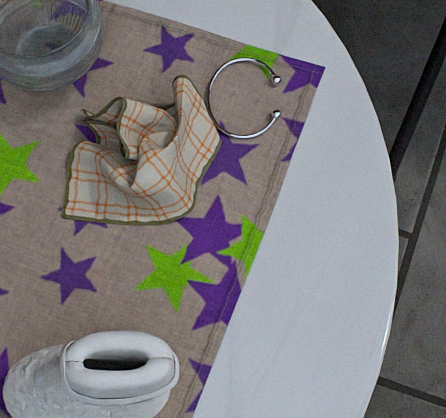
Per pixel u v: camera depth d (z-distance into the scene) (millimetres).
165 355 602
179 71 799
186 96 749
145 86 795
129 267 737
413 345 1448
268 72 797
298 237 745
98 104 789
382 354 710
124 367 695
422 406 1414
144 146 724
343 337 715
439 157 1562
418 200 1533
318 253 740
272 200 755
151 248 742
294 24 815
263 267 736
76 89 795
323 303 725
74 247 744
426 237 1511
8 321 723
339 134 776
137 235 747
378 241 742
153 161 715
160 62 803
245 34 812
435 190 1540
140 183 715
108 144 772
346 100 788
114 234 747
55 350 662
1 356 713
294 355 711
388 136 1575
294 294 728
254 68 799
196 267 736
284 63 800
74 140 778
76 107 789
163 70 800
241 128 779
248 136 770
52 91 795
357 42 1641
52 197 760
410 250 1504
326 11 1665
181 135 736
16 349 715
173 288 730
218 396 701
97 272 736
